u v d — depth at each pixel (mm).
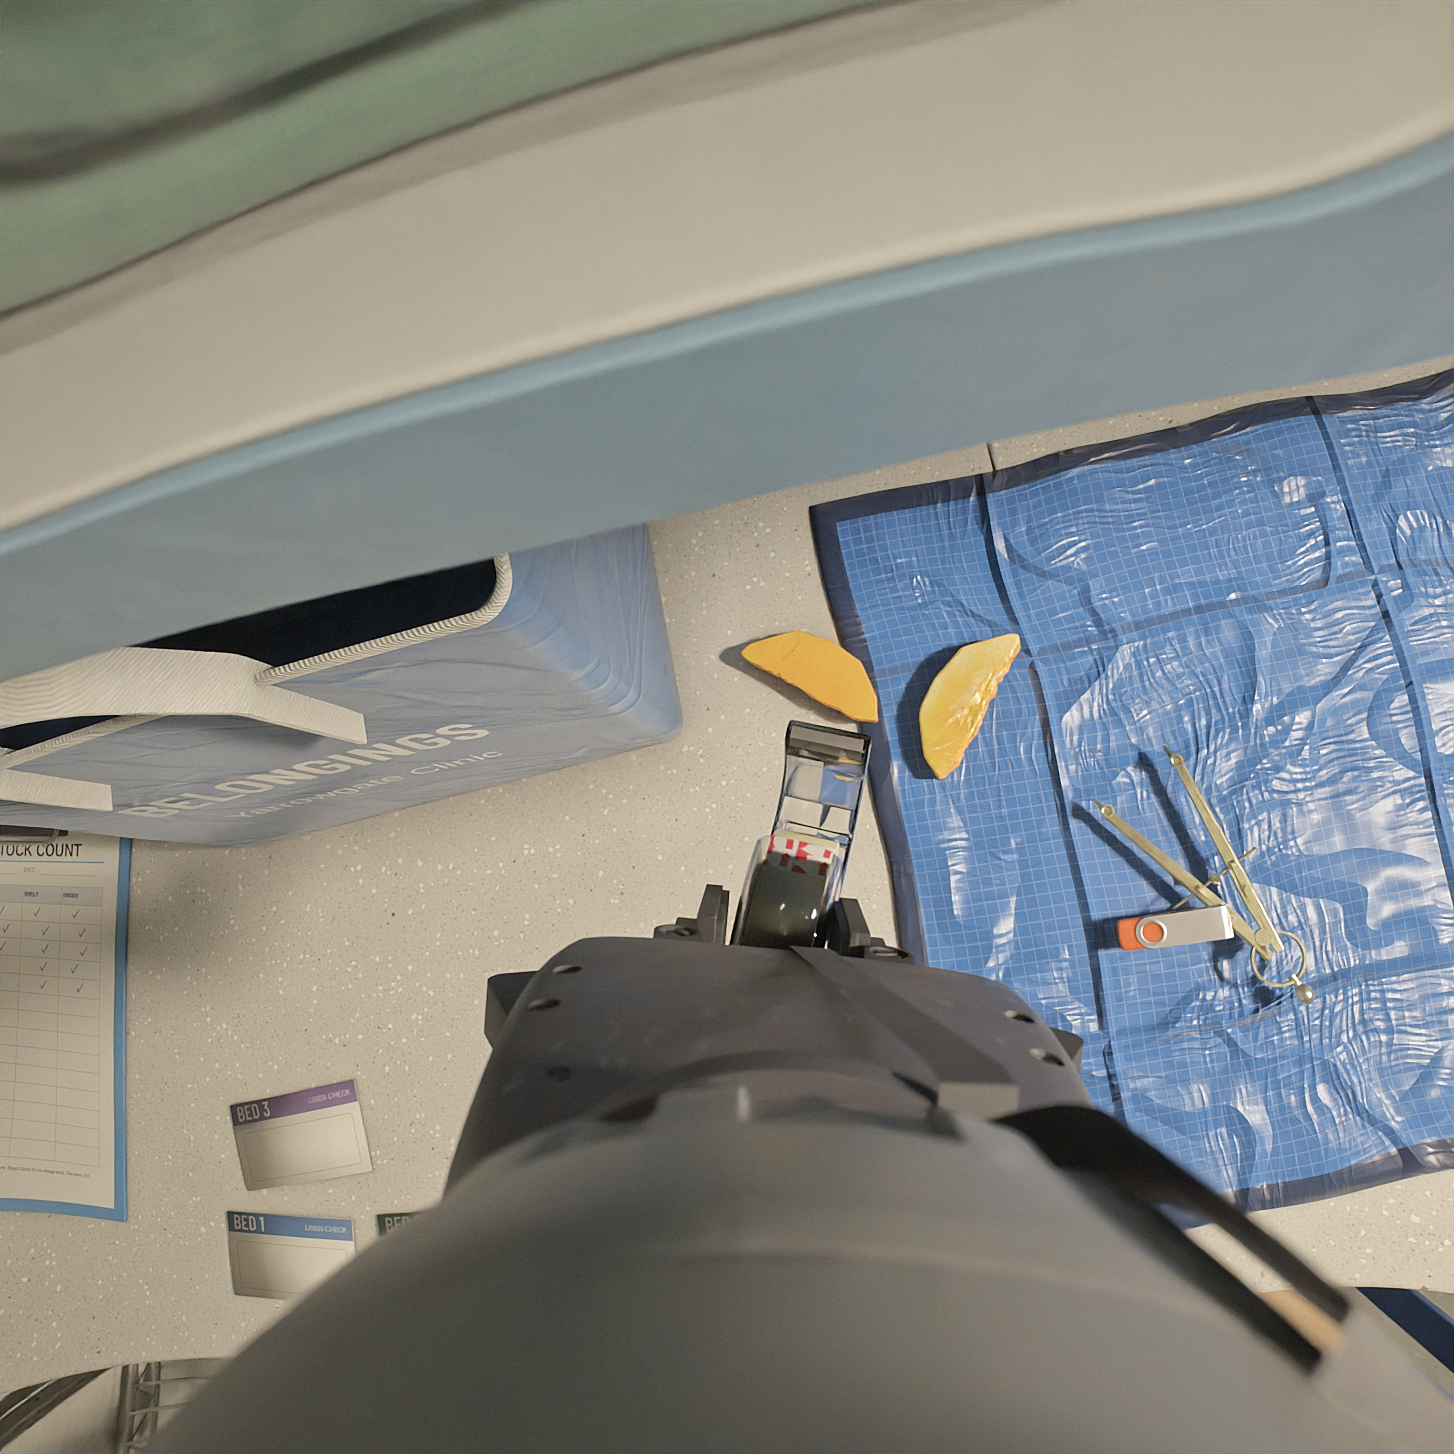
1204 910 514
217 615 121
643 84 85
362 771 507
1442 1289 486
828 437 99
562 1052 134
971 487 603
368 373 86
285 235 91
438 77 80
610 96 85
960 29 79
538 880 626
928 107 78
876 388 91
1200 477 575
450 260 86
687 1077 101
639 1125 79
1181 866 546
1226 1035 527
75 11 72
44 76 75
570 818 628
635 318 81
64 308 96
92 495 92
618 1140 63
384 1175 617
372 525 103
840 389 90
